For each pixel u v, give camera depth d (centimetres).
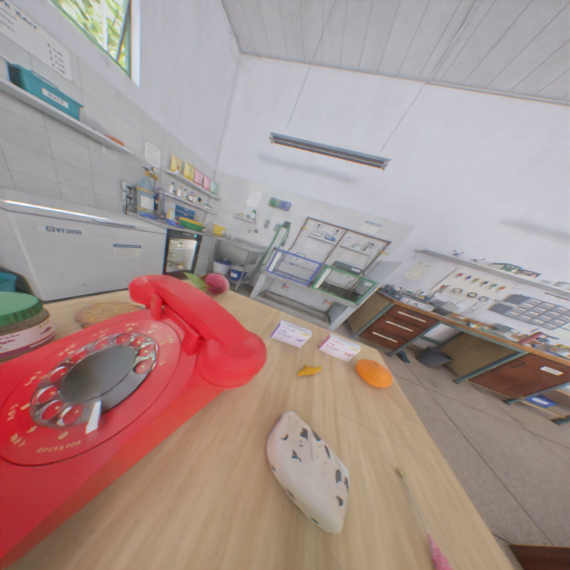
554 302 172.1
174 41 122.1
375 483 16.6
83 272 110.1
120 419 10.9
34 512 8.1
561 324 167.3
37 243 85.1
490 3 93.7
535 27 96.4
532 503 83.1
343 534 12.8
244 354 11.8
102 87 106.4
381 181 173.4
